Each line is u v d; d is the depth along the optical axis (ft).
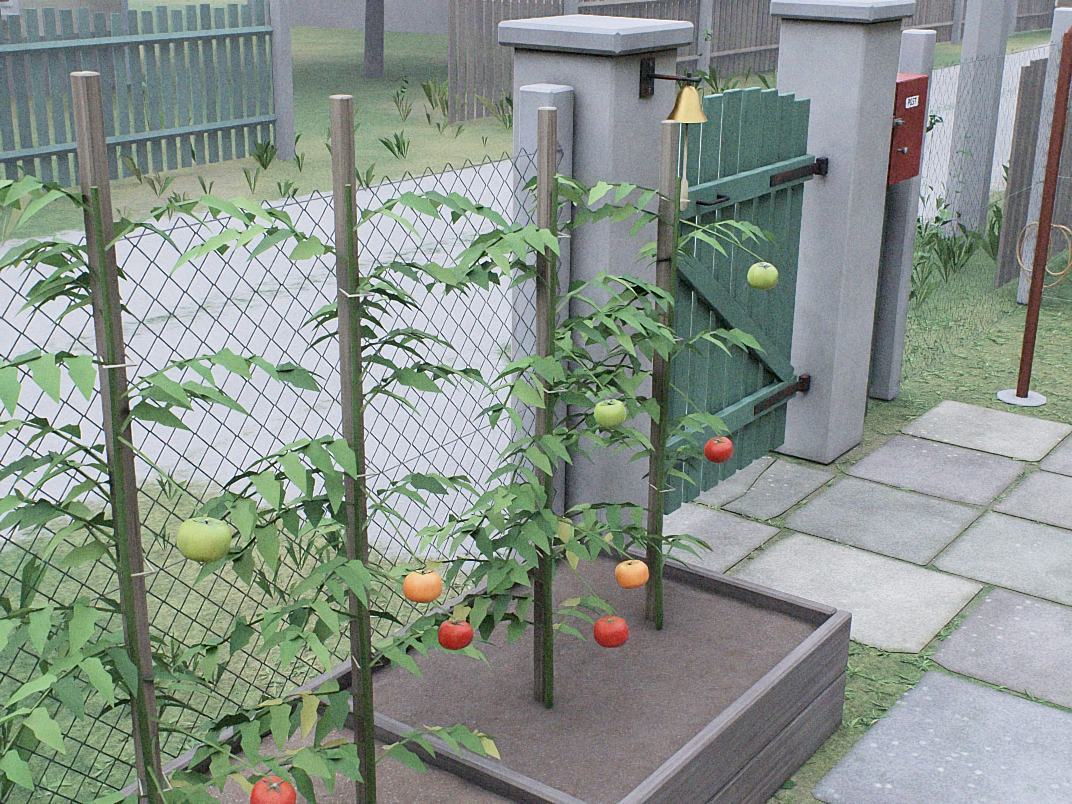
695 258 13.492
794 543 14.274
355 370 7.377
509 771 8.723
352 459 7.246
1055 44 21.025
